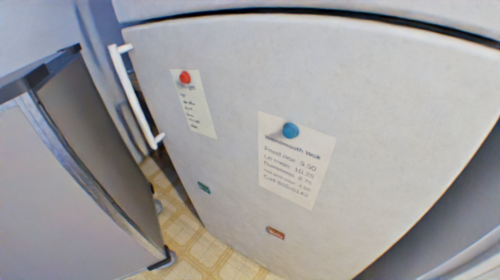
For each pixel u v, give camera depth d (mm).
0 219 357
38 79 331
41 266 504
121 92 1391
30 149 347
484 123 154
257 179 475
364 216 343
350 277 519
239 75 322
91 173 499
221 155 505
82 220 519
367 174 289
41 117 335
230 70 326
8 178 337
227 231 899
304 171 367
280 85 290
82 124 543
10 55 698
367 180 295
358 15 226
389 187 277
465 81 149
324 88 253
